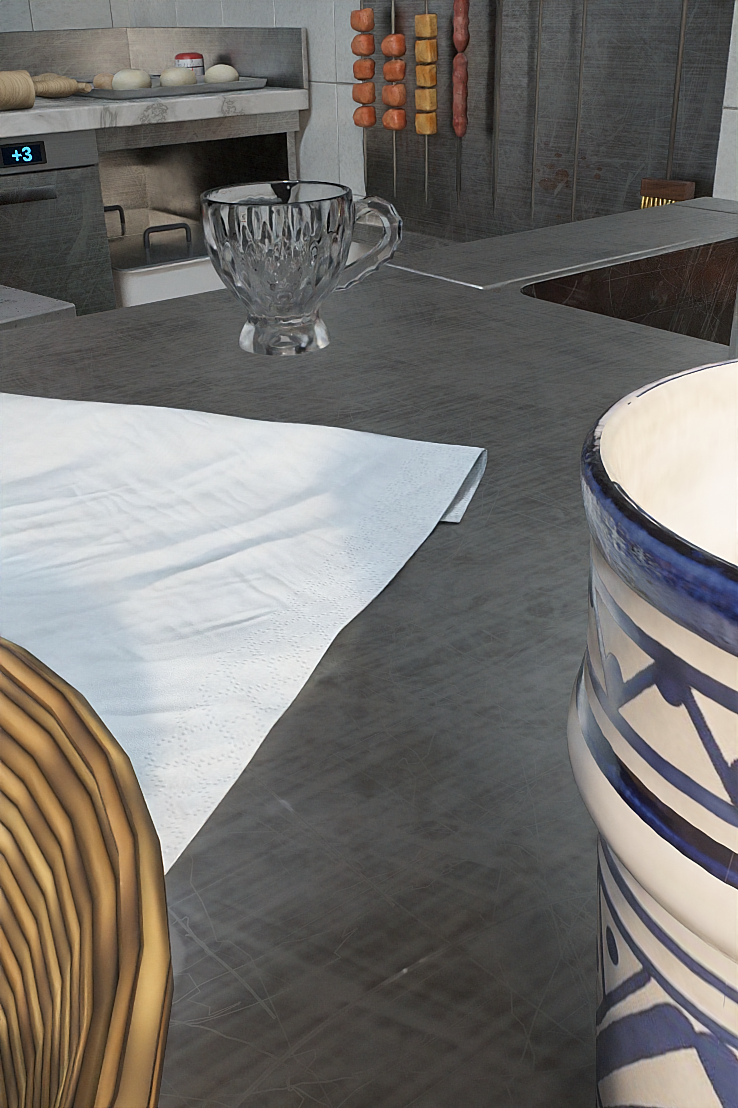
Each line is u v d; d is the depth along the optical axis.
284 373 0.518
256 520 0.369
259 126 2.175
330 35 2.093
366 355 0.541
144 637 0.302
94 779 0.148
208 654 0.290
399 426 0.450
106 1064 0.106
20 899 0.158
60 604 0.321
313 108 2.201
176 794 0.243
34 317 0.749
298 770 0.251
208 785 0.245
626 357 0.527
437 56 1.844
